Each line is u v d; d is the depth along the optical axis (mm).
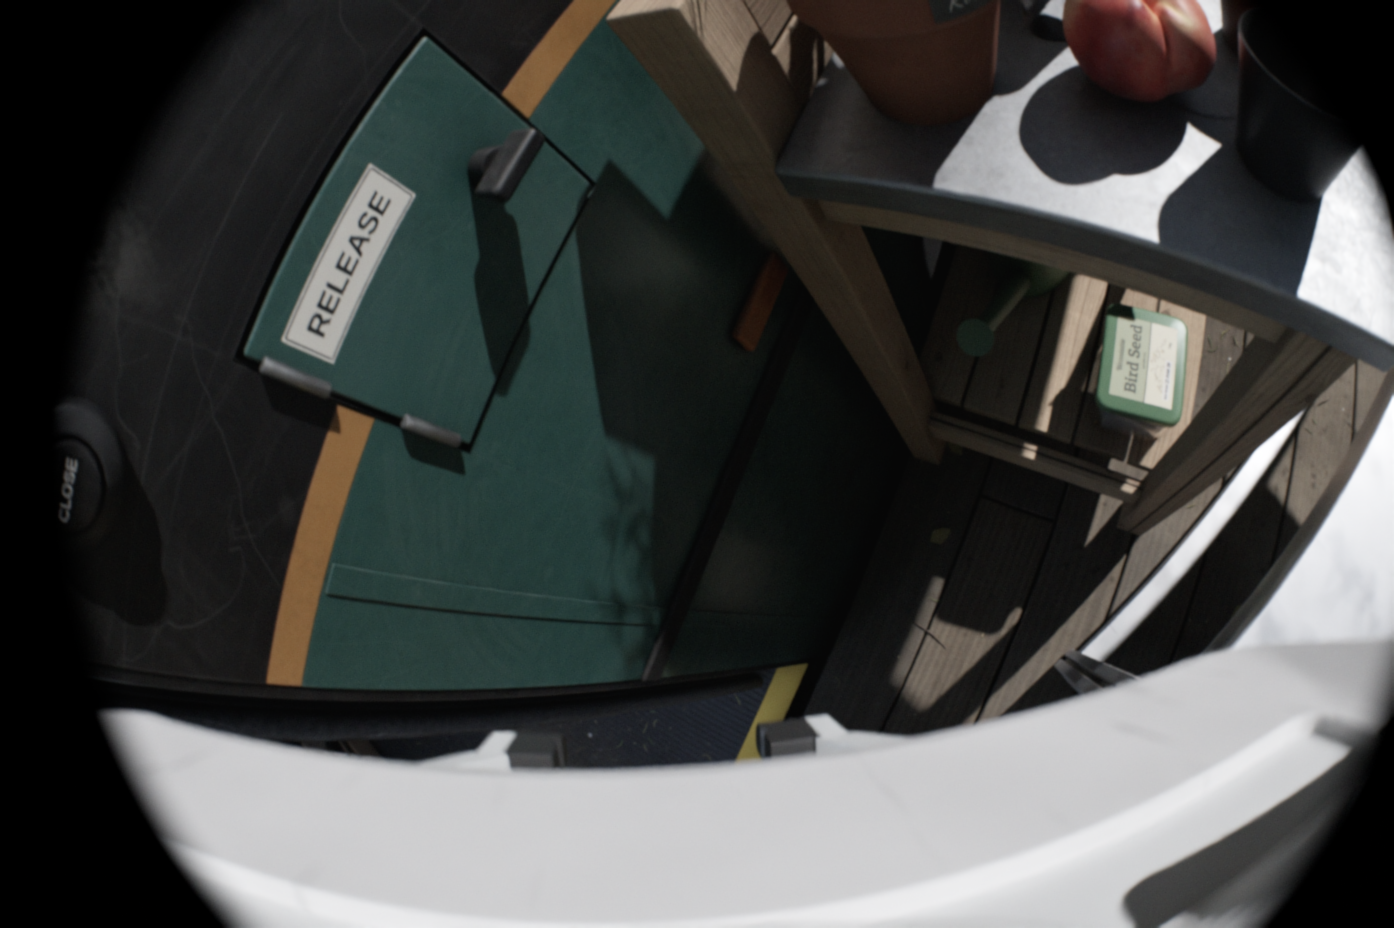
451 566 349
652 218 405
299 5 152
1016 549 972
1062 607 917
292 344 220
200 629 204
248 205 179
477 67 248
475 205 283
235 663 224
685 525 572
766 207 422
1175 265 250
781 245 476
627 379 441
